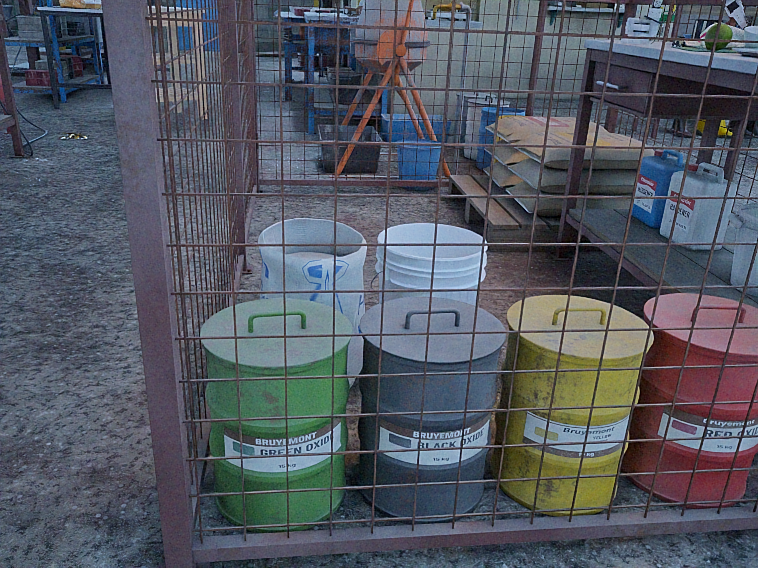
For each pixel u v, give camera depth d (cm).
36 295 224.3
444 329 129.5
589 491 134.6
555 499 135.2
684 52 185.9
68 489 138.0
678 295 149.1
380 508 134.6
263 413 118.1
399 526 122.3
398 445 126.8
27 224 291.0
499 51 751.5
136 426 158.9
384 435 128.0
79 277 239.8
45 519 130.0
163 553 121.2
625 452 149.5
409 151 362.2
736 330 134.5
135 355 189.9
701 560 127.2
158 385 101.0
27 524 128.6
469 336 127.1
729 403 118.7
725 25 190.7
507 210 298.2
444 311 128.9
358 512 135.1
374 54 383.3
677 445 136.5
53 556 121.6
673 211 232.8
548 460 131.8
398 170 377.3
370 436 131.9
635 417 144.6
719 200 219.8
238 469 124.1
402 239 197.4
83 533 127.0
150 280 94.2
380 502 134.7
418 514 131.8
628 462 148.3
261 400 117.1
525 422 133.1
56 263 251.1
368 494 137.4
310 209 329.7
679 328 111.0
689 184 224.0
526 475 136.5
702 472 124.4
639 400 143.1
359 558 124.0
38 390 171.4
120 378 178.3
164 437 104.7
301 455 111.9
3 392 170.0
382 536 119.8
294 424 119.3
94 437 154.3
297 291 100.0
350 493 140.2
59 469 143.6
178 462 106.9
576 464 130.7
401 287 177.7
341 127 440.4
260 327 127.0
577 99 784.0
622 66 228.6
